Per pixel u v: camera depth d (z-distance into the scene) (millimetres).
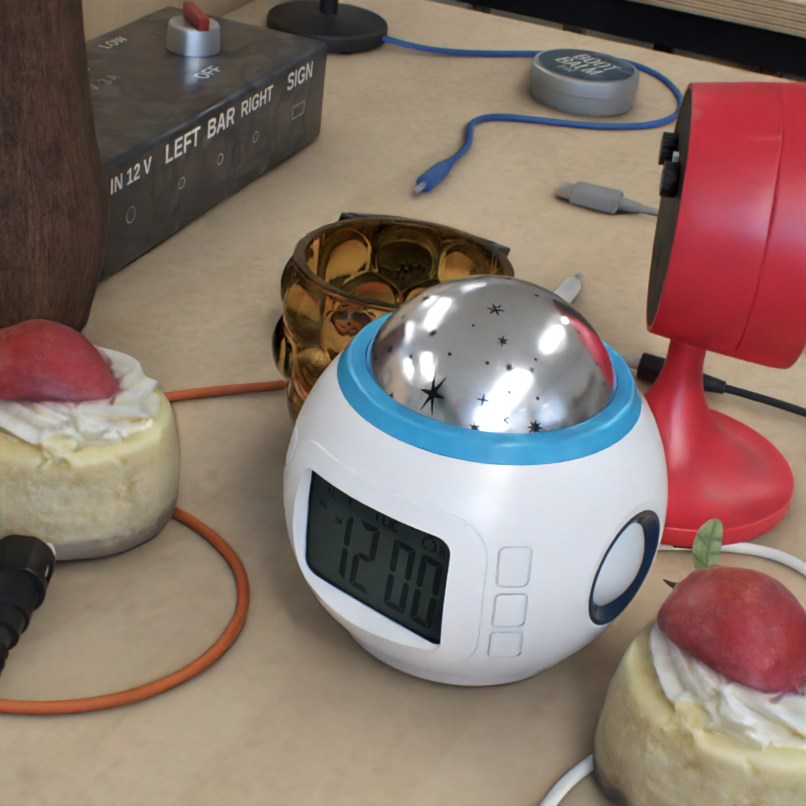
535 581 463
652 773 448
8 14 543
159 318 702
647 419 493
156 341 684
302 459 488
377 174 876
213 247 772
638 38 1234
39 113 565
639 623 547
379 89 998
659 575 573
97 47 831
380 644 489
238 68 826
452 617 467
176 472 559
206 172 785
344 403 479
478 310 472
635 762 452
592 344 481
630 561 483
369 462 466
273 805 454
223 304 721
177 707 485
